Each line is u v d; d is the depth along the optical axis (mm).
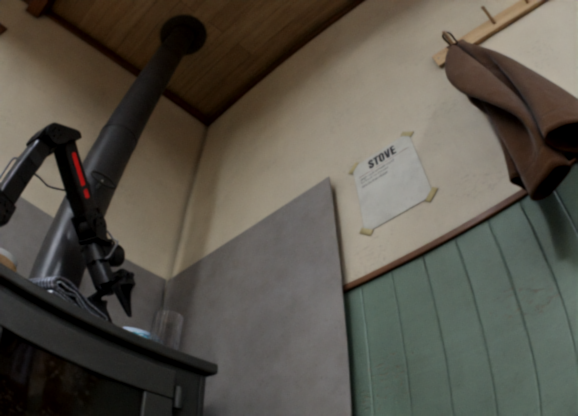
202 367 709
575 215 588
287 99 1925
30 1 1819
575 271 537
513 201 725
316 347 894
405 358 739
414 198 970
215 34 2228
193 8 2085
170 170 2167
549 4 856
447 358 664
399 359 746
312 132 1552
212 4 2071
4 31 1578
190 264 1707
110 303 1426
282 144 1685
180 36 2027
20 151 1443
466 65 775
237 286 1282
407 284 845
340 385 777
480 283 703
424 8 1446
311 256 1097
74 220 858
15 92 1534
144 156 2064
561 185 646
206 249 1670
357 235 1058
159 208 1957
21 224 1273
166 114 2401
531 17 913
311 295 1010
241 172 1835
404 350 752
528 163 522
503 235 716
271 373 946
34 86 1654
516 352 556
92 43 2145
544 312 553
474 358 619
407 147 1090
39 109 1627
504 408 503
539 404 449
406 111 1183
